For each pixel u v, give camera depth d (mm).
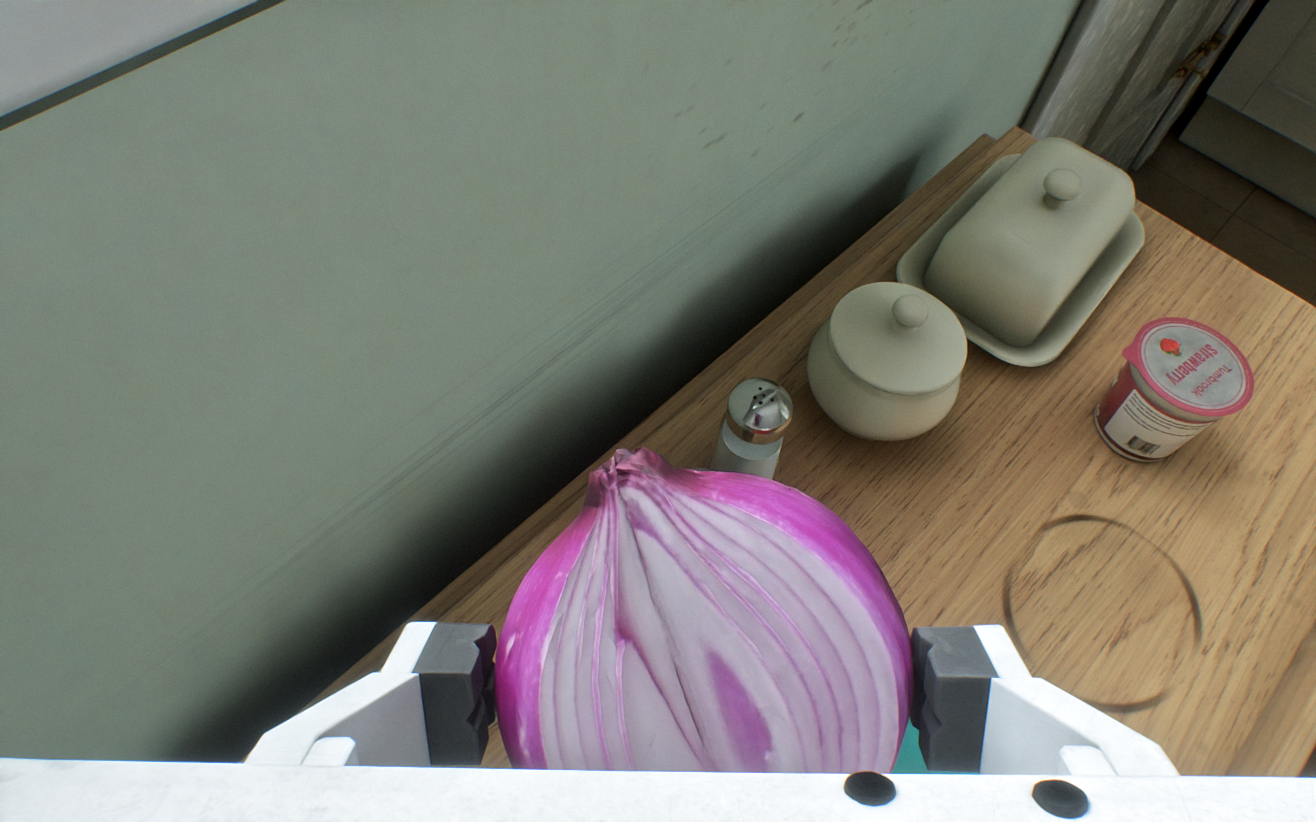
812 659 143
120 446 308
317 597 473
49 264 248
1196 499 548
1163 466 559
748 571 145
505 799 104
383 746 139
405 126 314
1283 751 425
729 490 148
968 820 100
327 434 391
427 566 549
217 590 402
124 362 287
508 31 321
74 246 250
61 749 390
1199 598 513
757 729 151
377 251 343
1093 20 839
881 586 146
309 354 351
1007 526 530
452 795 105
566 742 137
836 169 639
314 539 436
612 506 150
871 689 140
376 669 484
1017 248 564
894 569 511
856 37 531
